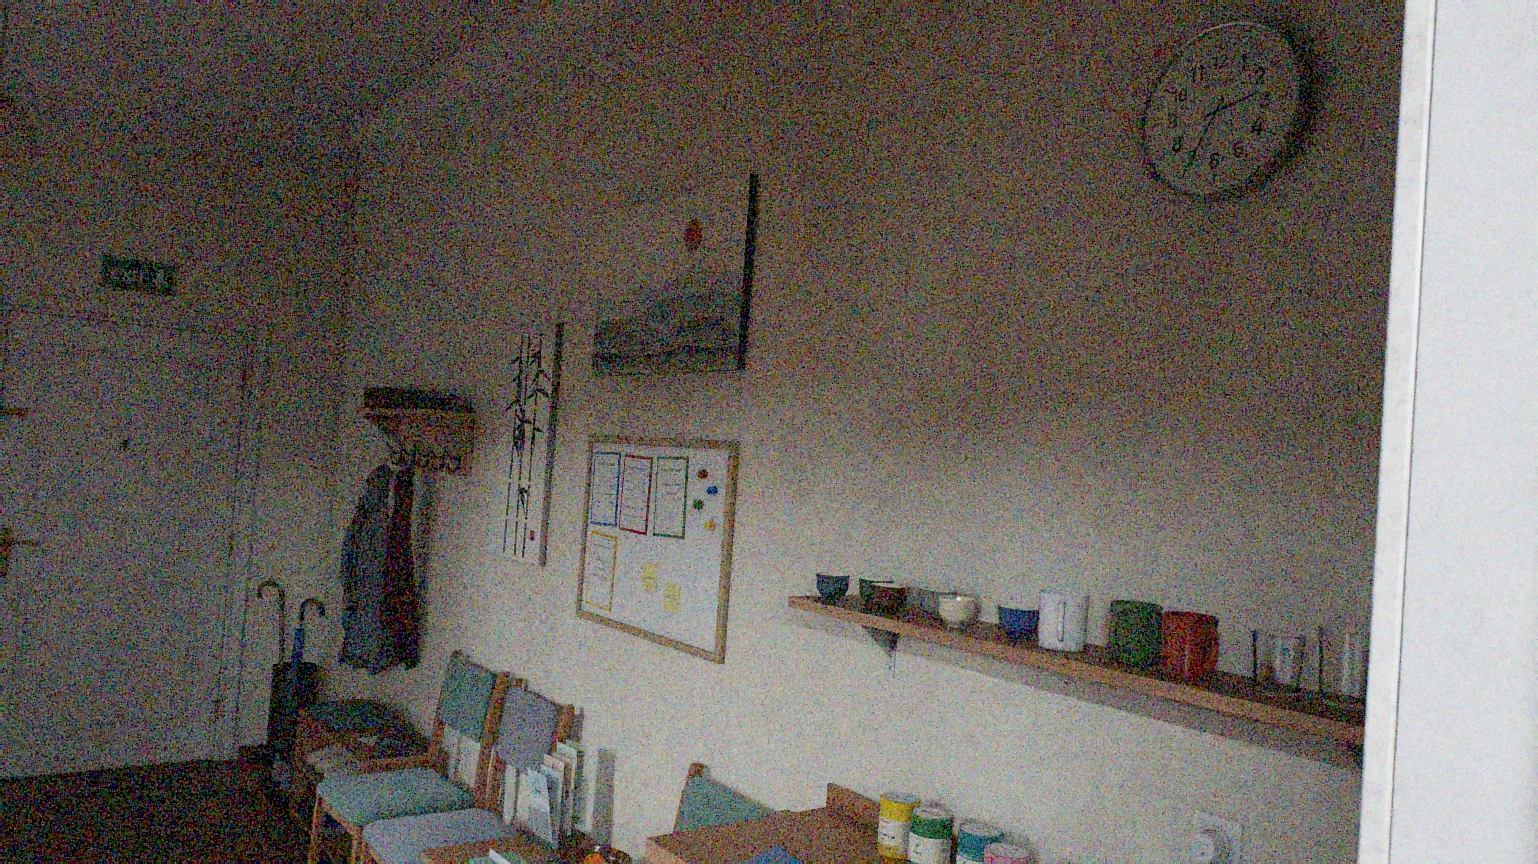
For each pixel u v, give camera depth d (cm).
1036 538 200.6
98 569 501.5
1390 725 48.5
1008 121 213.3
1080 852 188.2
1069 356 197.6
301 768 453.2
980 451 212.9
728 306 281.1
